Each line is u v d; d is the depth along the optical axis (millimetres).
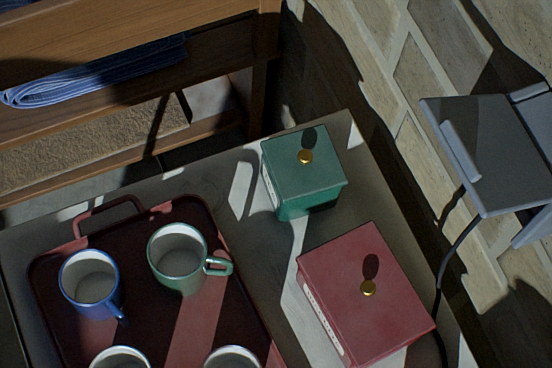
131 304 1091
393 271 1056
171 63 1555
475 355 1214
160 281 1048
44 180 1786
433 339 1100
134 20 1309
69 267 1031
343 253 1062
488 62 876
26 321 1076
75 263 1040
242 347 982
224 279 1113
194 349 1070
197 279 1047
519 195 676
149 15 1314
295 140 1105
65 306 1083
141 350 1065
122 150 1818
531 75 799
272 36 1535
